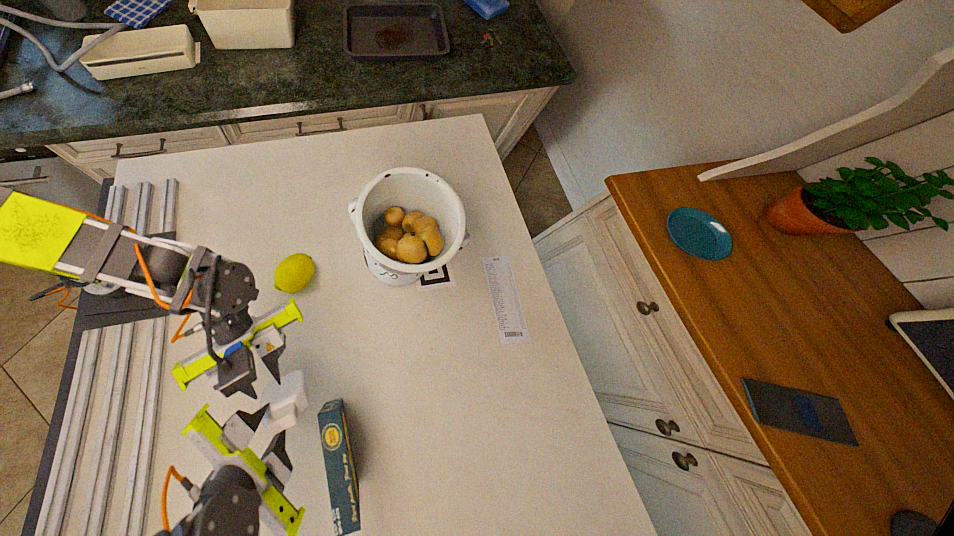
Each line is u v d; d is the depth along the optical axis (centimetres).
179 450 68.7
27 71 108.8
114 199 89.7
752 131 108.7
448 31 118.1
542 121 203.1
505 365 75.4
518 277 83.9
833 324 82.7
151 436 67.5
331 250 86.6
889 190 77.3
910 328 78.8
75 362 75.7
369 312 80.1
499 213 91.3
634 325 101.6
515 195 190.2
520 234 88.7
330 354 76.2
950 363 74.8
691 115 124.0
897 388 77.6
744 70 108.8
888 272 88.1
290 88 106.6
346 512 50.4
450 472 67.4
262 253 86.2
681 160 129.1
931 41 80.1
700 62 119.6
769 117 104.7
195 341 77.2
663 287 87.8
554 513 65.2
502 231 89.1
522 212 185.7
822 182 85.5
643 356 99.9
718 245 89.7
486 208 91.9
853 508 69.1
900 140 84.1
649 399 101.8
